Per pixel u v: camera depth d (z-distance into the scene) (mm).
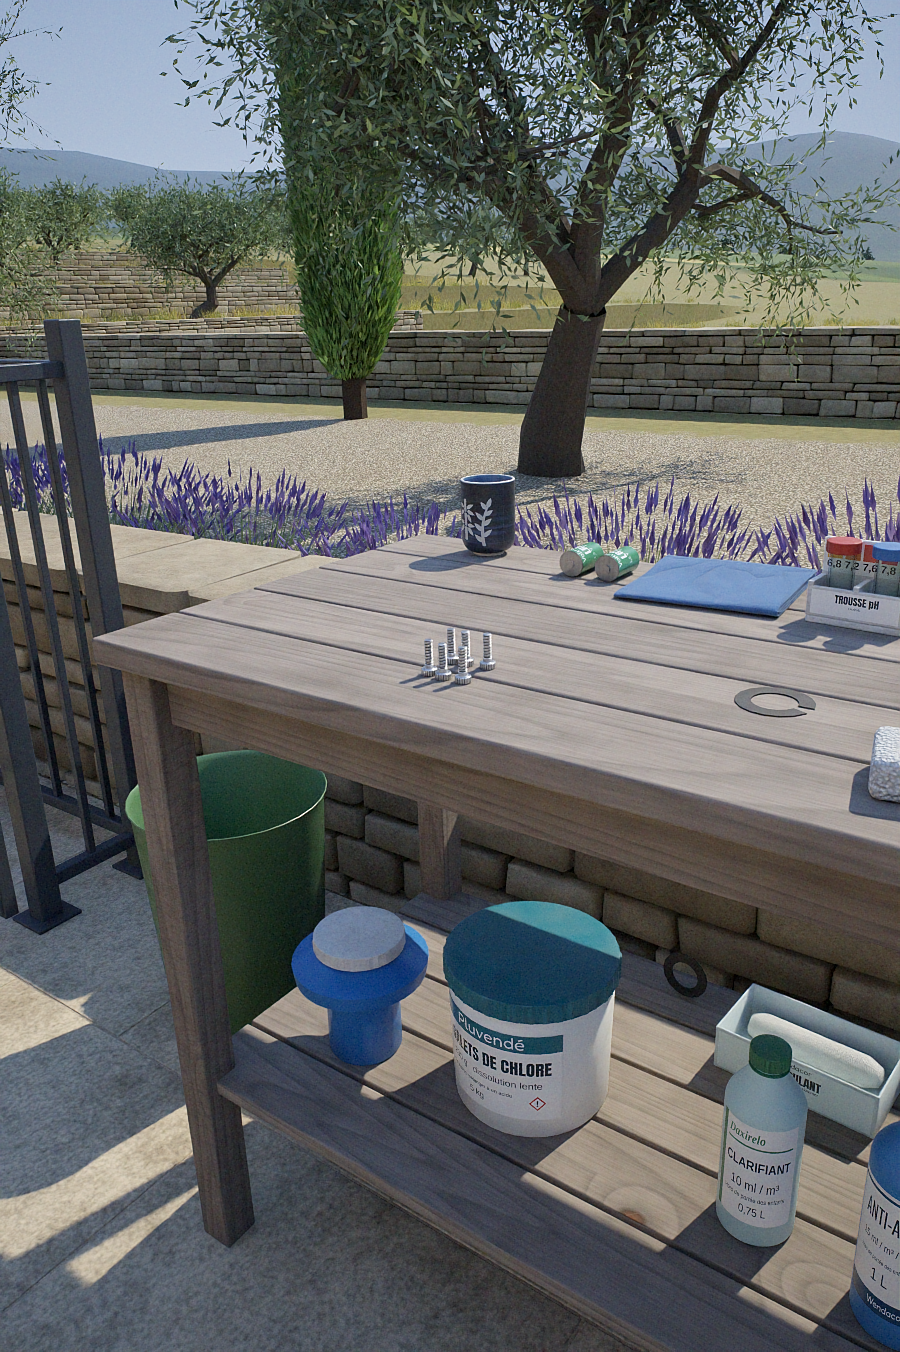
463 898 1667
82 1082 1672
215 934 1238
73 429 1957
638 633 1058
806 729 814
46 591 1988
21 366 1857
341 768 979
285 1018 1398
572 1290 1003
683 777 739
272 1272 1333
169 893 1189
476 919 1268
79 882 2260
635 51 5181
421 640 1056
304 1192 1452
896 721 824
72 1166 1508
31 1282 1329
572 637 1051
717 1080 1265
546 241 6185
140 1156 1523
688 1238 1054
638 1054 1312
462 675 931
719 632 1057
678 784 729
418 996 1434
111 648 1079
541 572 1307
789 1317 970
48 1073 1694
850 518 2413
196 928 1209
